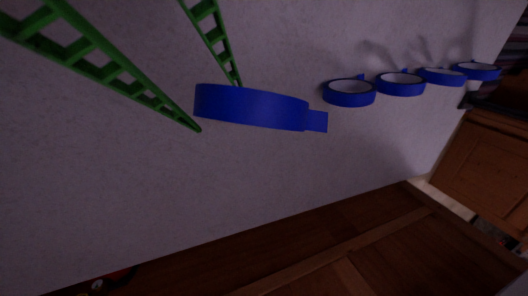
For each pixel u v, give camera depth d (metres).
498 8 0.536
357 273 0.708
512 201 2.087
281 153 0.476
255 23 0.317
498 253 0.778
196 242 0.507
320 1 0.341
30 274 0.370
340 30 0.382
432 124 0.694
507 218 2.143
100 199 0.355
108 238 0.399
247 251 0.757
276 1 0.314
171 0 0.264
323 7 0.348
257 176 0.481
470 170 2.354
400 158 0.720
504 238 4.715
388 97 0.532
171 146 0.360
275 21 0.328
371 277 0.699
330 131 0.506
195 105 0.158
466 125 2.304
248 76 0.354
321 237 0.820
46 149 0.288
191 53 0.302
